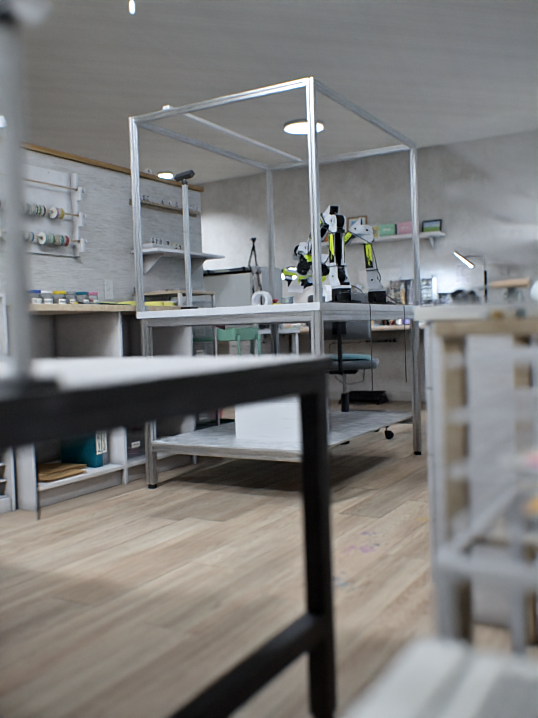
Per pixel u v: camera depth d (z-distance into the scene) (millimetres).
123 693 1540
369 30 4172
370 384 7388
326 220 3481
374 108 5674
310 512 1368
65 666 1675
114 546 2612
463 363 792
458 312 1816
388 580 2166
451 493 1224
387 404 6974
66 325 3836
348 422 3989
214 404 1056
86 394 820
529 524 1246
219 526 2829
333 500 3193
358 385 7455
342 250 3479
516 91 5373
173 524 2885
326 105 5555
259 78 4907
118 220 4337
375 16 3986
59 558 2490
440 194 6925
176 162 7252
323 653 1370
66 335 3840
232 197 8110
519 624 1109
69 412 811
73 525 2918
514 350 999
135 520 2963
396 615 1904
